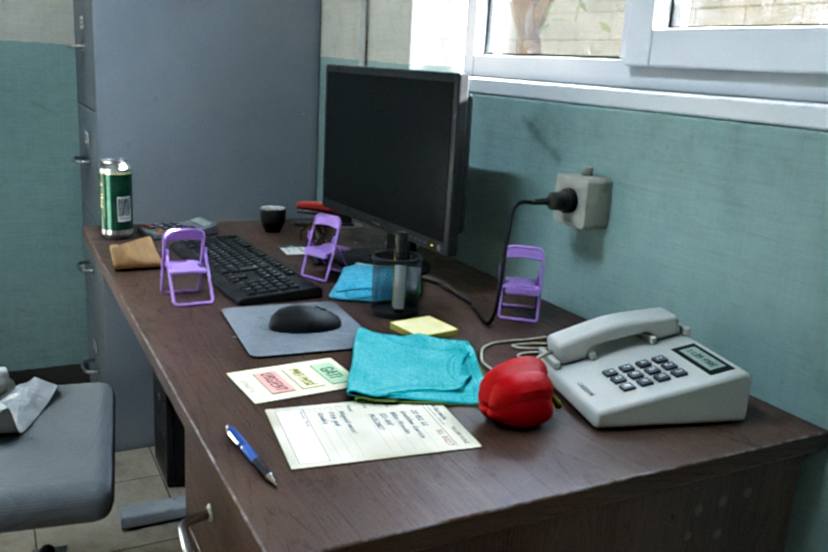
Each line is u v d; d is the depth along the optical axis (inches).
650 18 53.08
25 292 103.09
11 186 99.39
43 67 97.82
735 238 43.14
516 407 36.03
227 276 57.03
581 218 51.21
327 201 72.03
